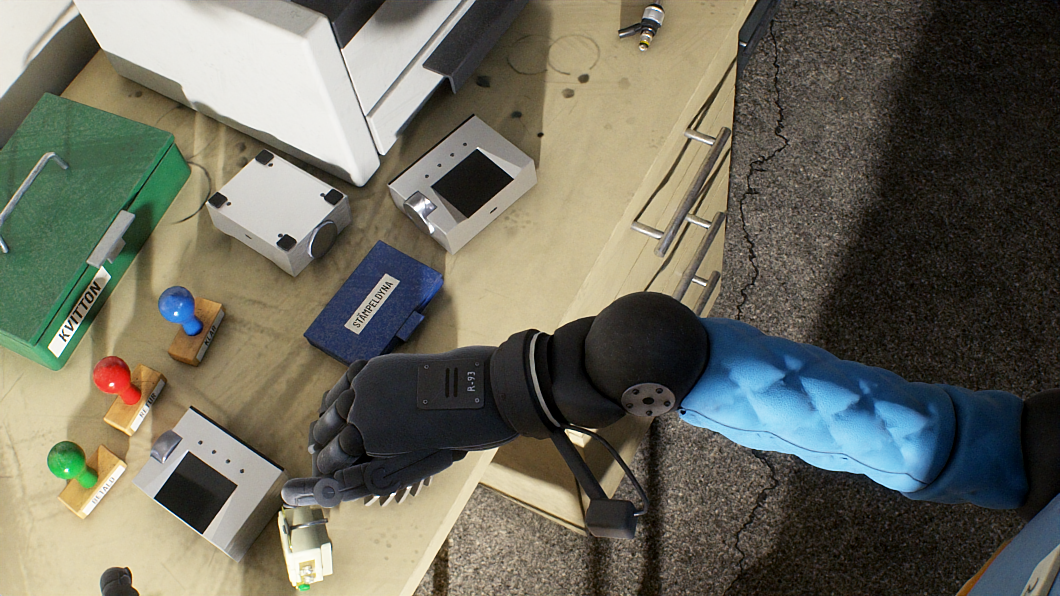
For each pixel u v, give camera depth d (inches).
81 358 39.02
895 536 61.81
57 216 39.20
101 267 39.07
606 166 40.44
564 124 41.60
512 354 25.66
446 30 40.97
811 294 70.01
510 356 25.65
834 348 68.01
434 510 34.78
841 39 79.93
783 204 73.51
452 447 26.12
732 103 51.75
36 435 37.68
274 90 37.95
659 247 43.19
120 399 37.24
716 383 24.60
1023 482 26.39
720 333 25.32
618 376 24.44
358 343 37.25
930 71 77.64
